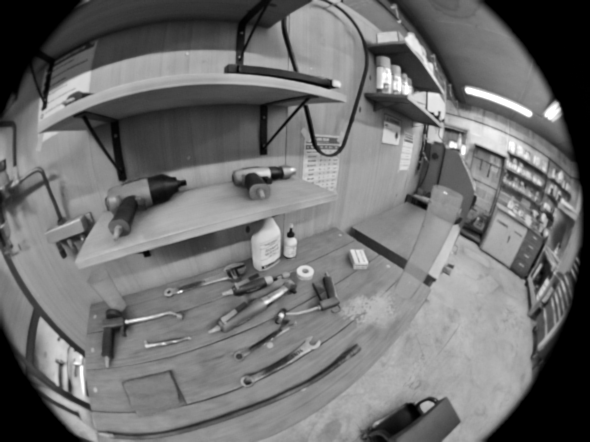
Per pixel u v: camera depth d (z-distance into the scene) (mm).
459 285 1487
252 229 659
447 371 699
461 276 1609
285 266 667
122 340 317
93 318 334
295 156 623
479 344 751
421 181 1434
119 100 154
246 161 537
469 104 1746
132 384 207
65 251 273
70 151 224
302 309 500
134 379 225
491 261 1730
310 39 425
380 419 517
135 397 186
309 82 314
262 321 461
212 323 440
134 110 252
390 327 419
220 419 204
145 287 504
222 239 607
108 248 223
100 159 294
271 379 314
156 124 350
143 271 482
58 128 108
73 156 236
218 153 480
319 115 597
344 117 660
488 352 614
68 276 303
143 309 434
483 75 675
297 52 435
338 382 300
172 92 209
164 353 329
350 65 552
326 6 355
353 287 571
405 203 1300
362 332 419
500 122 1295
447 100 2160
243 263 674
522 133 887
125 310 410
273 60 418
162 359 312
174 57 282
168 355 327
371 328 426
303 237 830
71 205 273
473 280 1496
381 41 461
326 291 545
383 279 595
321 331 433
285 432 573
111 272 411
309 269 630
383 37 441
